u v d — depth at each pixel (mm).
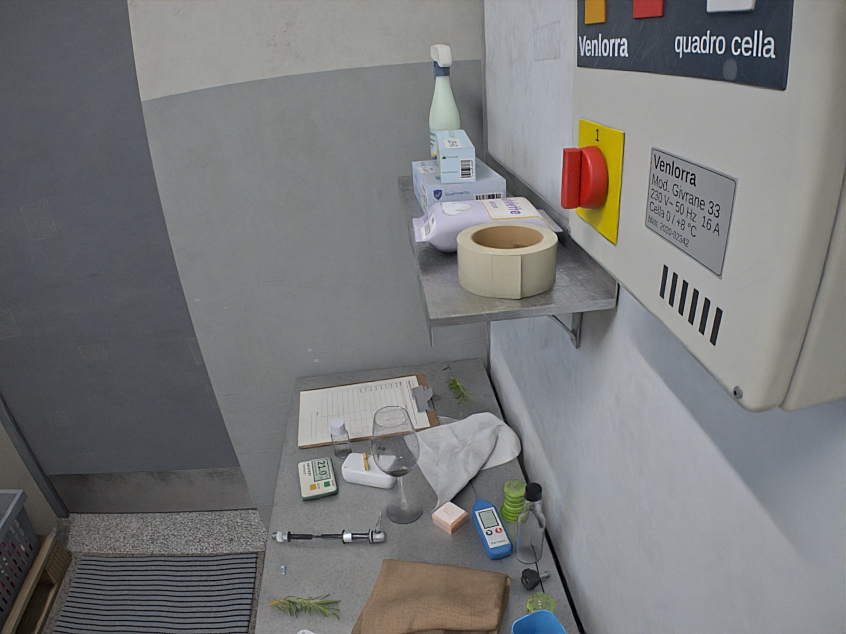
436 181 782
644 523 515
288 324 1314
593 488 669
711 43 185
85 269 1358
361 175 1161
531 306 532
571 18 550
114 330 1463
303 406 1237
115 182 1259
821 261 169
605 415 609
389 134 1125
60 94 1115
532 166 797
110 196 1274
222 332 1299
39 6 992
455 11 1014
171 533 1769
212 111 1043
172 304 1453
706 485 392
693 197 223
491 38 944
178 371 1561
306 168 1136
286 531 900
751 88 170
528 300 544
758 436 322
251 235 1191
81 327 1441
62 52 1064
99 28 1058
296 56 1016
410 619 695
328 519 926
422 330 1372
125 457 1698
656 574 488
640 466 520
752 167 179
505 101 908
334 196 1176
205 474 1773
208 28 956
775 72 154
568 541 802
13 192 1207
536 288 552
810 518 268
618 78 278
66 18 1025
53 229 1283
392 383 1308
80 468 1700
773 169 167
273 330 1316
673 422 444
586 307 538
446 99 952
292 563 836
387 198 1195
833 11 126
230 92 1030
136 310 1444
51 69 1078
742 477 342
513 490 881
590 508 686
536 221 655
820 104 141
